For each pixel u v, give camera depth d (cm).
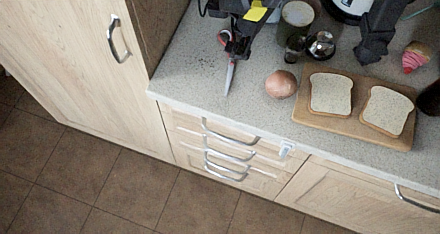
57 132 186.9
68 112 155.0
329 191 123.7
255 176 139.0
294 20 90.1
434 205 101.5
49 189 175.6
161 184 176.8
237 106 92.5
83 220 170.1
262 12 77.2
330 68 95.0
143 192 175.3
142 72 93.1
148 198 174.2
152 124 127.9
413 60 92.9
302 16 90.6
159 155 163.9
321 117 89.6
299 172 117.3
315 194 133.2
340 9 100.6
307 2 96.1
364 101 91.4
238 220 170.4
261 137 102.6
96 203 173.2
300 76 95.9
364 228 151.0
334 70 94.8
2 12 91.8
